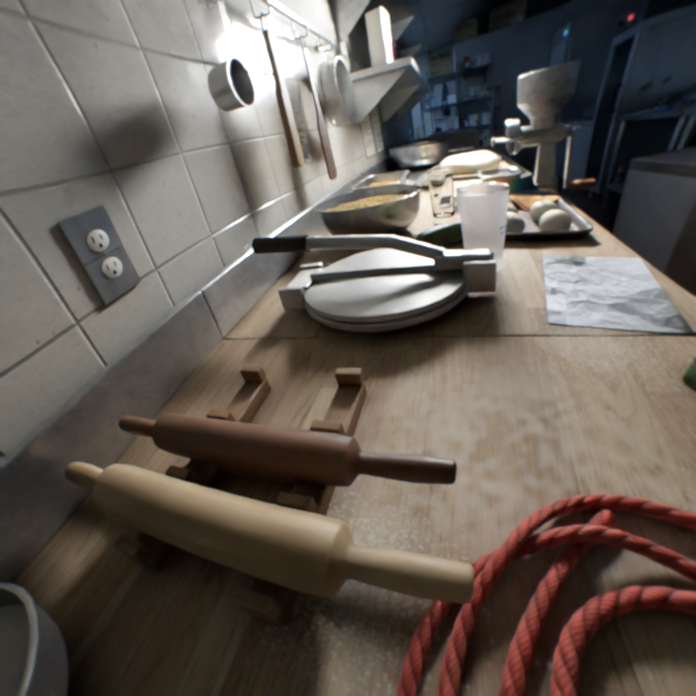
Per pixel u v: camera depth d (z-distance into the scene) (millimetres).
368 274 546
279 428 285
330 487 282
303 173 919
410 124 7598
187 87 492
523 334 407
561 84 796
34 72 301
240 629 209
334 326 482
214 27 541
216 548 202
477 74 4672
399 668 174
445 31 5319
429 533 240
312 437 265
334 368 442
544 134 908
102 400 368
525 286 502
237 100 487
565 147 4376
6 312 287
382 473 244
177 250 507
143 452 389
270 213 764
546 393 320
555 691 146
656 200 1220
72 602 246
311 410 387
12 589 192
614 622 167
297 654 190
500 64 4611
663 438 245
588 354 348
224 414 353
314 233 941
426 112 7317
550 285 483
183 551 269
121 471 267
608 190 3137
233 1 588
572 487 236
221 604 226
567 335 385
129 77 396
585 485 234
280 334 552
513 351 385
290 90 827
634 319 372
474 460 283
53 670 168
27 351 305
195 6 498
